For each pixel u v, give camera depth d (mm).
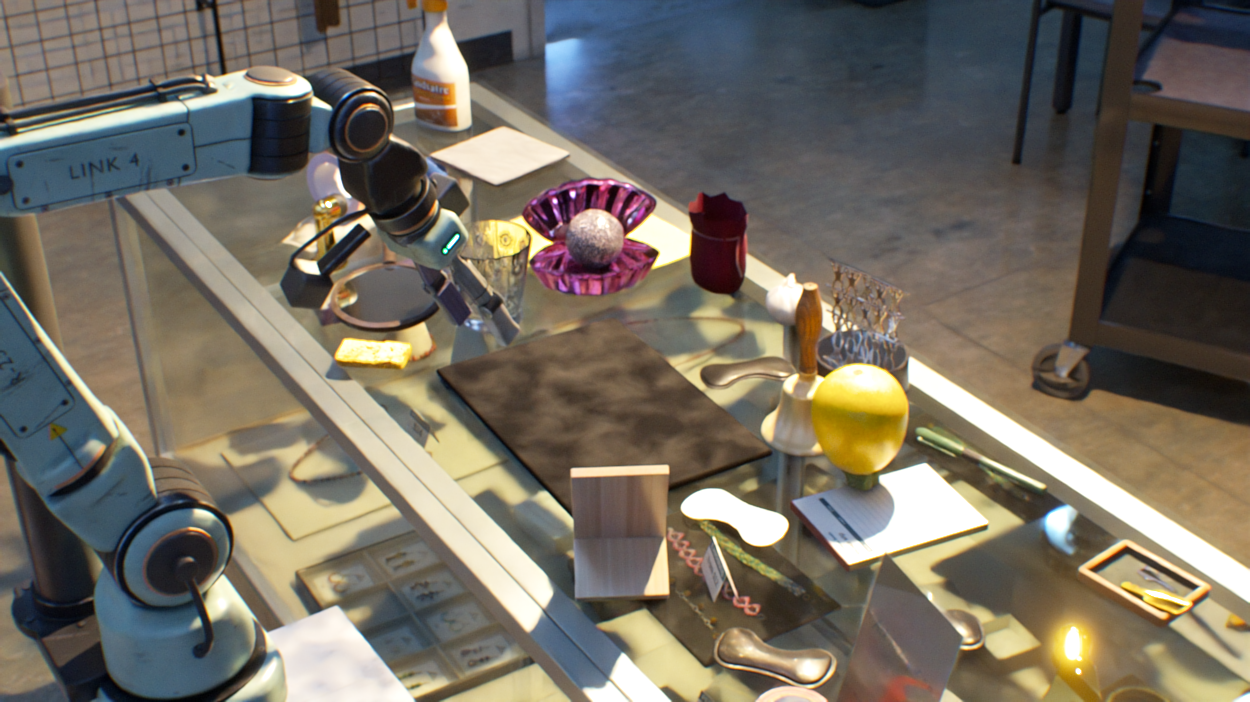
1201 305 3342
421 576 2133
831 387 1447
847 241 4046
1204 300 3359
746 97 4857
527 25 5118
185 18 4396
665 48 5220
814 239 4059
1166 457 3226
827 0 5588
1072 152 4478
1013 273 3889
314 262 1081
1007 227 4096
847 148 4527
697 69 5059
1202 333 3245
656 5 5575
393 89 4952
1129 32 2985
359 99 1007
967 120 4680
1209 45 3262
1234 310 3322
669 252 1922
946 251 3991
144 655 1074
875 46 5202
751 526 1453
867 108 4769
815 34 5305
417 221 1077
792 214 4181
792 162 4454
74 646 1138
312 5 4705
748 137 4604
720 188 4321
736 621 1693
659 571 1386
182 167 960
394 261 1883
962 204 4213
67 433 993
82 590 1160
